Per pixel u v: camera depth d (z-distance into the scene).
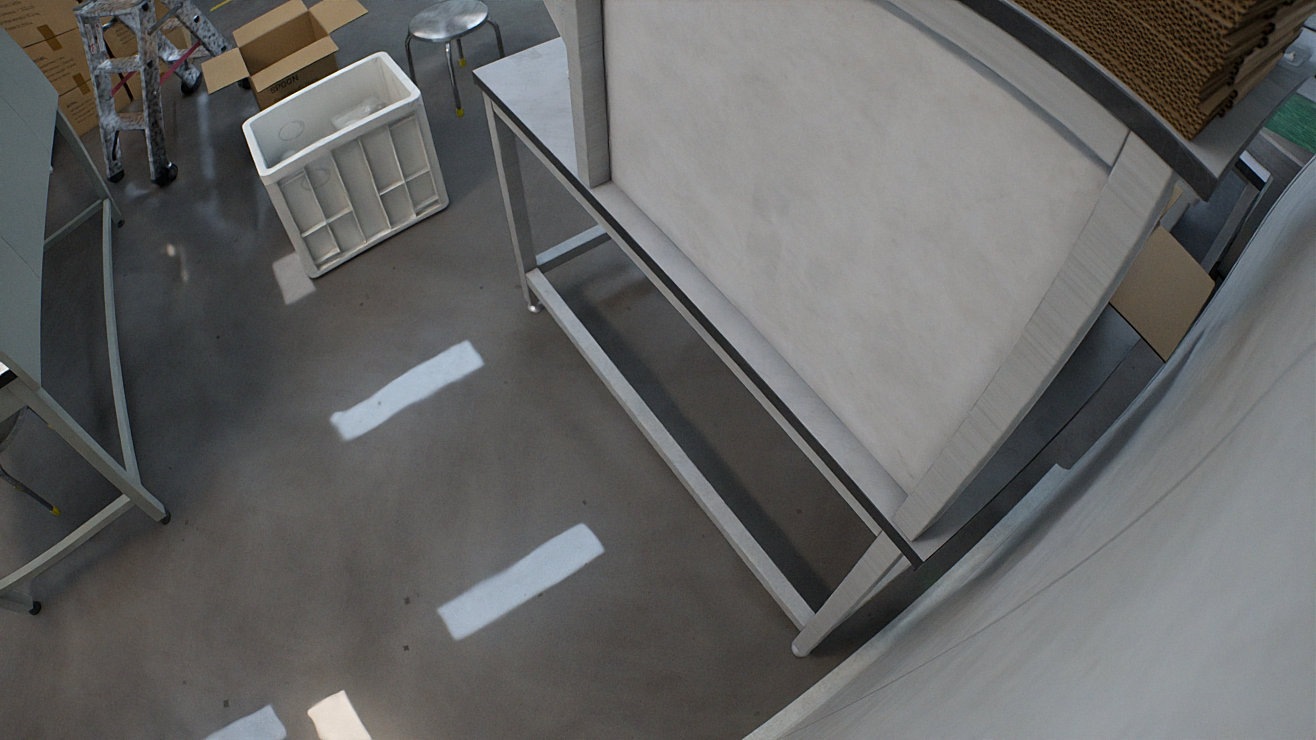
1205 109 0.295
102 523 1.398
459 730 1.378
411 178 1.993
